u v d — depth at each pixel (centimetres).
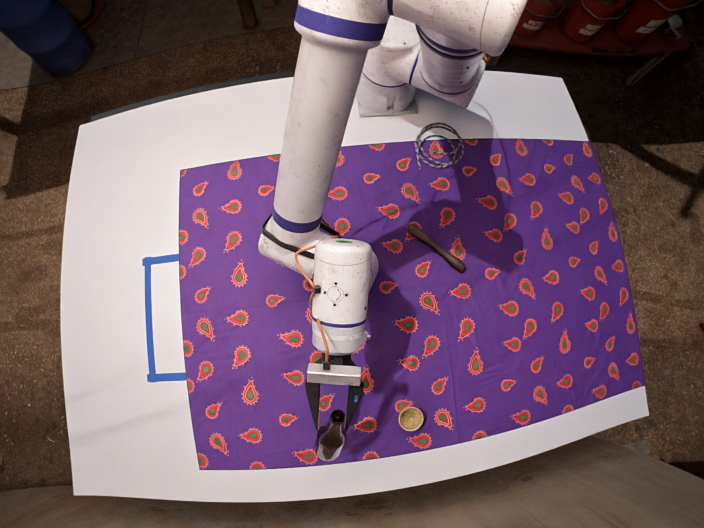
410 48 85.7
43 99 202.3
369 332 99.8
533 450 92.4
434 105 114.7
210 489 90.3
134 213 106.8
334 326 64.8
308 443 93.6
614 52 173.2
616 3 157.6
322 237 77.1
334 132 56.3
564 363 97.5
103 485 89.2
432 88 86.8
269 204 107.1
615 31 176.9
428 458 92.7
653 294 174.7
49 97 202.5
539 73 120.0
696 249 180.8
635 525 80.5
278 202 68.5
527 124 114.1
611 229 106.4
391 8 38.6
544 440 92.9
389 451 93.1
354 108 114.0
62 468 154.1
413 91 108.7
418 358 98.3
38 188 187.6
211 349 98.6
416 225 105.9
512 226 106.1
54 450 156.0
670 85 207.4
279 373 97.5
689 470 154.2
